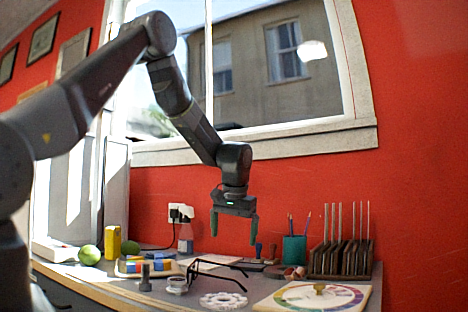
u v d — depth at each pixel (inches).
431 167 26.80
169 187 50.94
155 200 52.28
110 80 18.87
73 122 15.81
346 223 32.36
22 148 12.63
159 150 53.09
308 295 19.46
